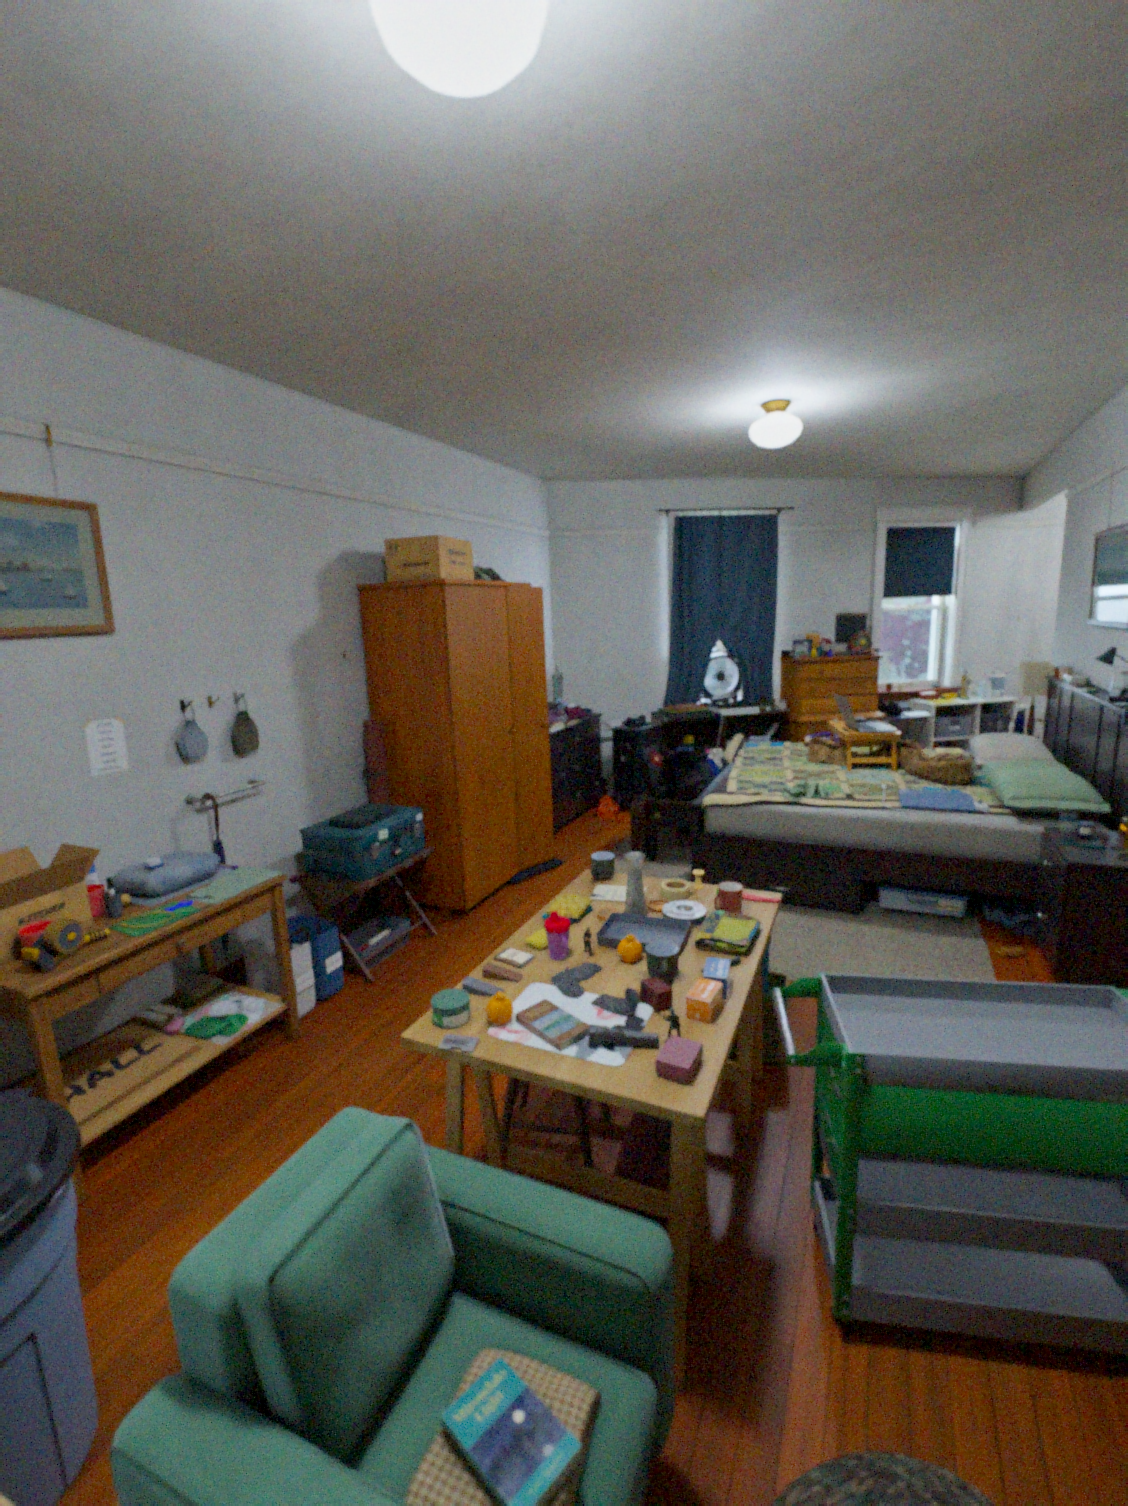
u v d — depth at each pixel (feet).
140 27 4.438
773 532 21.176
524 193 6.377
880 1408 4.984
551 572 20.558
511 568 18.428
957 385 12.638
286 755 11.701
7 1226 4.092
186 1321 3.492
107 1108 7.584
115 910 8.085
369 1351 3.681
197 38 4.541
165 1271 6.281
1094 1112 4.732
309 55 4.719
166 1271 6.281
